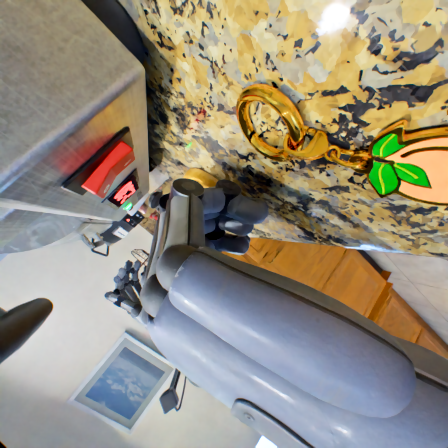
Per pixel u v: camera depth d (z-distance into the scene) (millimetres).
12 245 479
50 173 71
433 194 55
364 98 50
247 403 58
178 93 97
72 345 1584
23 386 1488
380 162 56
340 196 82
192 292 55
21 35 59
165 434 1779
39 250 1536
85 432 1598
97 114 67
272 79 61
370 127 55
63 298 1574
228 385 61
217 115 92
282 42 52
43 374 1525
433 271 1509
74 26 63
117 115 77
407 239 78
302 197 100
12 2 59
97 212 158
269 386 56
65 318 1575
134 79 70
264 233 178
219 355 60
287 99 59
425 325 2189
